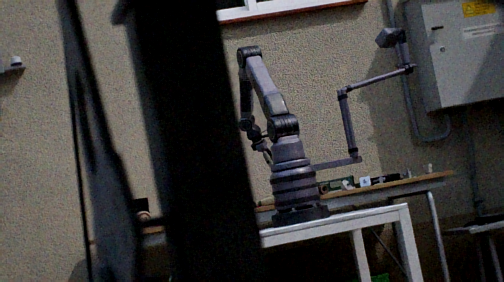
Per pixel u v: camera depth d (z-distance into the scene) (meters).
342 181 4.903
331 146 5.376
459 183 5.484
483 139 5.530
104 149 0.904
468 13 5.359
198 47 1.020
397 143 5.442
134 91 5.217
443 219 5.451
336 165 4.375
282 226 4.303
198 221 1.005
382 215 4.140
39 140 5.112
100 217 1.016
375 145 5.419
